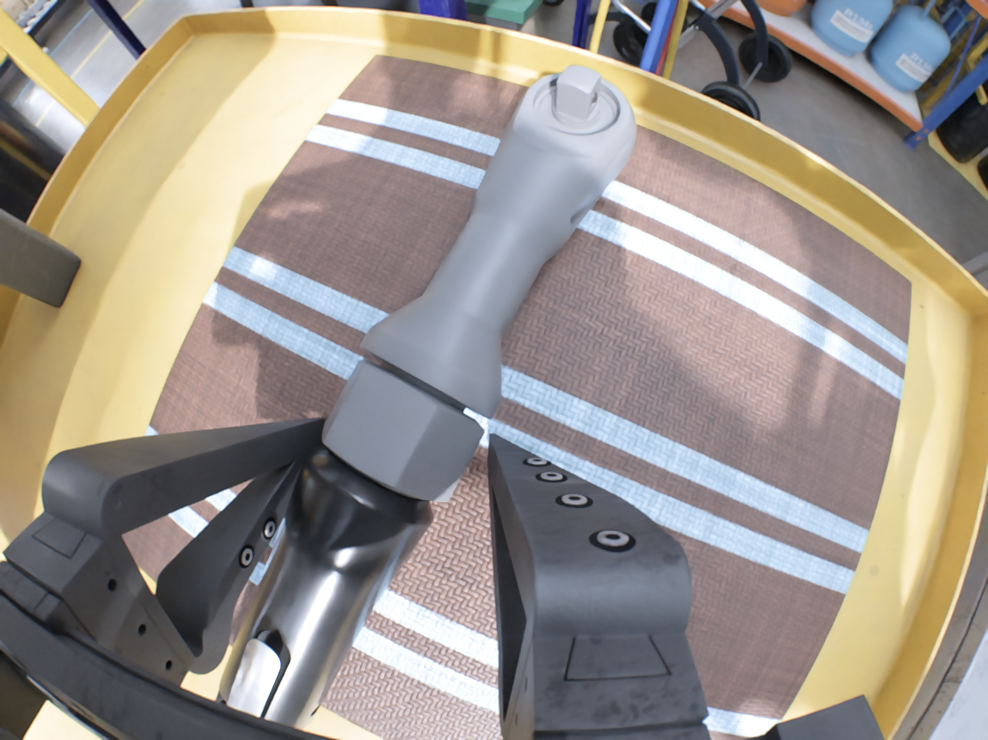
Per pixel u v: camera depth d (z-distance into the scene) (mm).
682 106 144
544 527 56
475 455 131
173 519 129
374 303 142
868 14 737
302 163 155
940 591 102
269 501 94
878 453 124
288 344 140
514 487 73
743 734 107
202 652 65
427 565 125
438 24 150
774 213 144
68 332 149
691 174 148
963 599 136
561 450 131
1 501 133
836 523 121
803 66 1079
